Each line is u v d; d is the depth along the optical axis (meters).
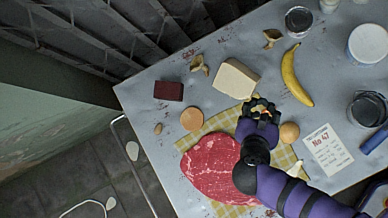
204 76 1.825
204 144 1.790
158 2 1.812
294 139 1.734
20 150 2.180
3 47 1.530
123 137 2.624
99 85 2.300
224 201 1.771
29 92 1.577
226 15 2.446
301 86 1.759
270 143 1.313
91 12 1.697
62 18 1.572
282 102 1.787
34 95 1.625
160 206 2.578
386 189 2.215
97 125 2.453
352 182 1.742
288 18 1.728
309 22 1.719
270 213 1.766
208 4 2.179
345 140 1.754
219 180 1.774
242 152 1.263
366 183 2.470
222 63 1.756
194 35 2.496
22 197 2.665
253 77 1.750
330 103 1.768
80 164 2.641
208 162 1.783
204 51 1.832
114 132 1.906
